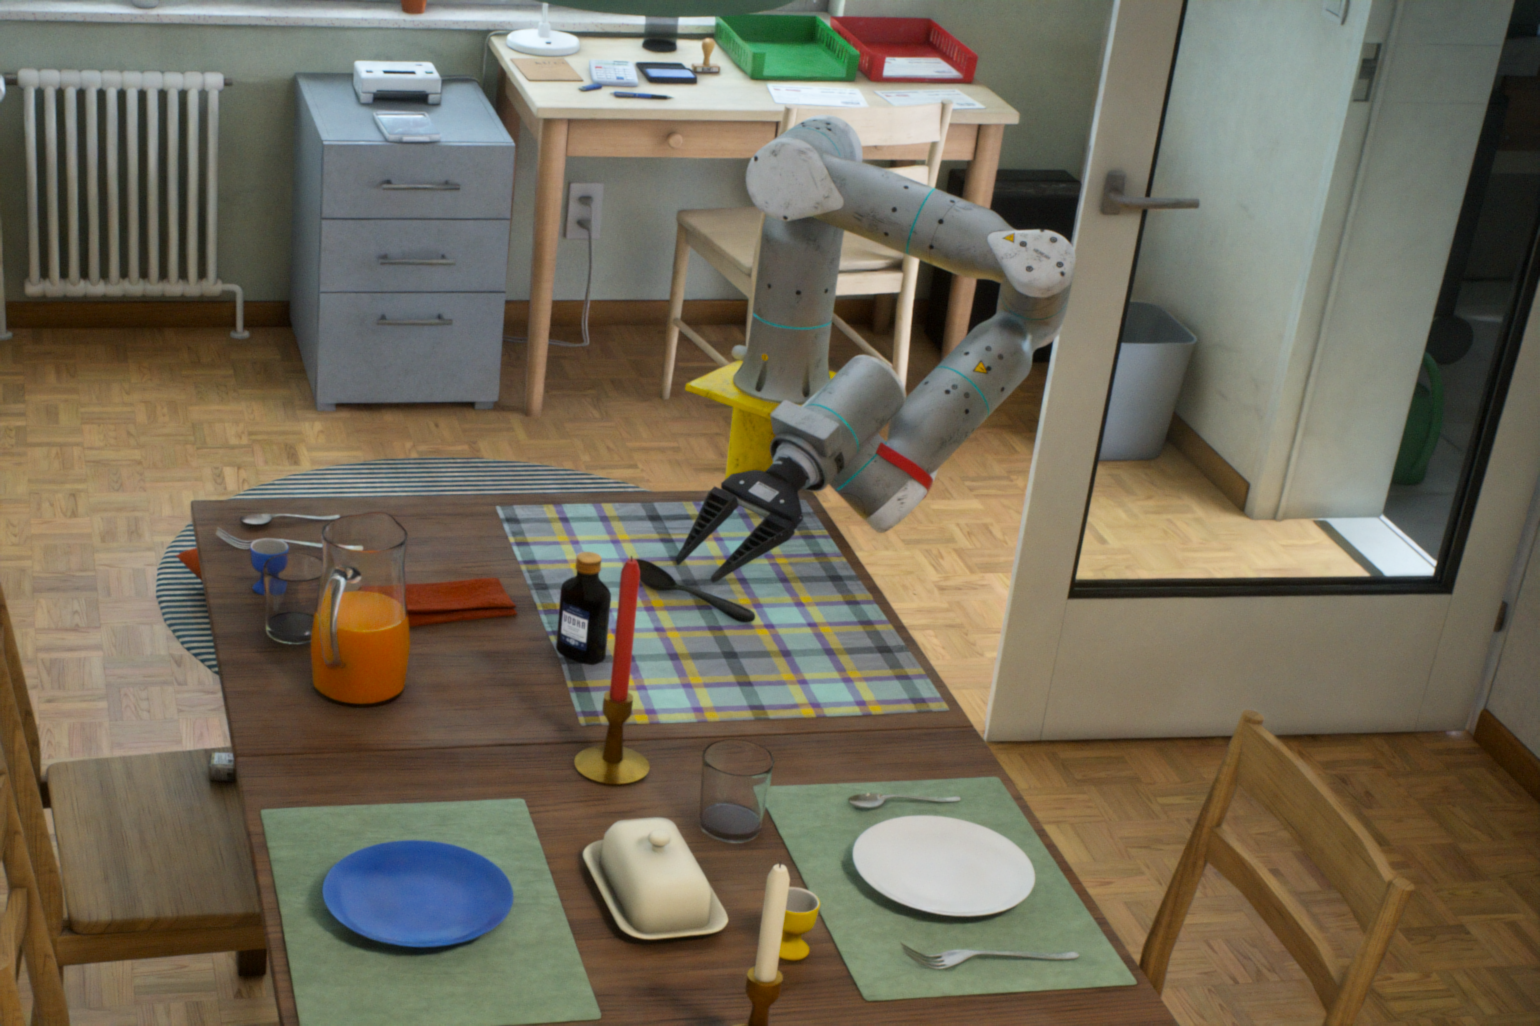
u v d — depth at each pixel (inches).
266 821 107.97
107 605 187.62
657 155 215.84
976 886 106.99
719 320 249.59
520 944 101.20
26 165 224.99
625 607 109.89
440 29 230.04
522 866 106.29
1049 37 242.31
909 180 143.38
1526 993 155.60
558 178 214.68
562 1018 97.04
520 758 114.43
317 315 218.35
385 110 219.75
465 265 217.96
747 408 151.94
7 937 103.14
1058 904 106.66
